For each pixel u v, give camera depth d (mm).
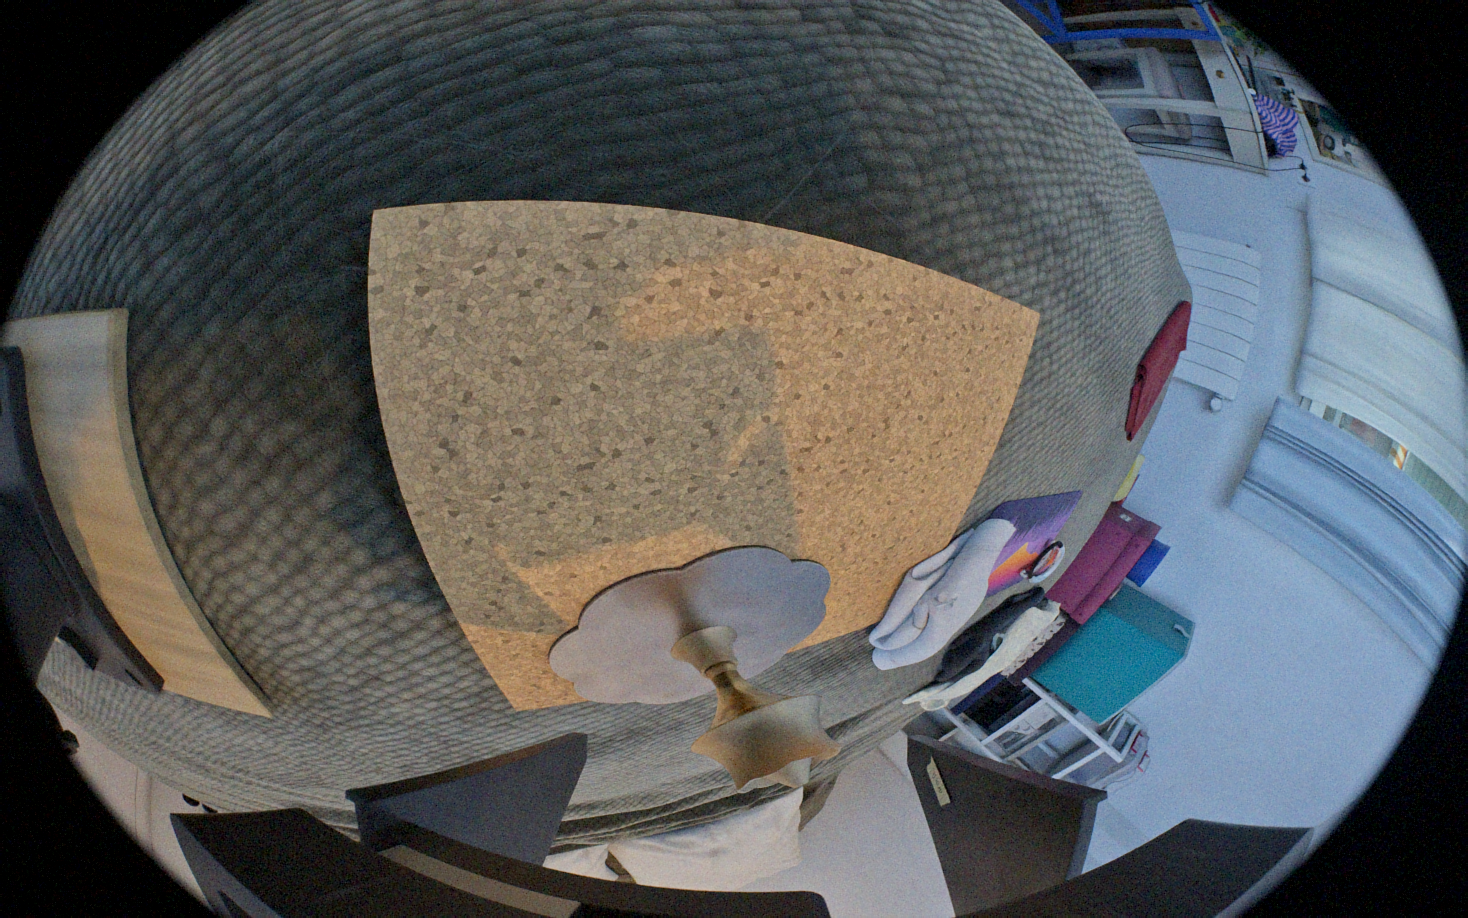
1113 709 711
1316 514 347
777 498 135
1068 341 174
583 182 67
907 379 131
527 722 162
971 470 181
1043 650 950
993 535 209
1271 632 480
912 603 207
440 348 72
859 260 99
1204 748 511
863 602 206
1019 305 136
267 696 88
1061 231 130
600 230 72
